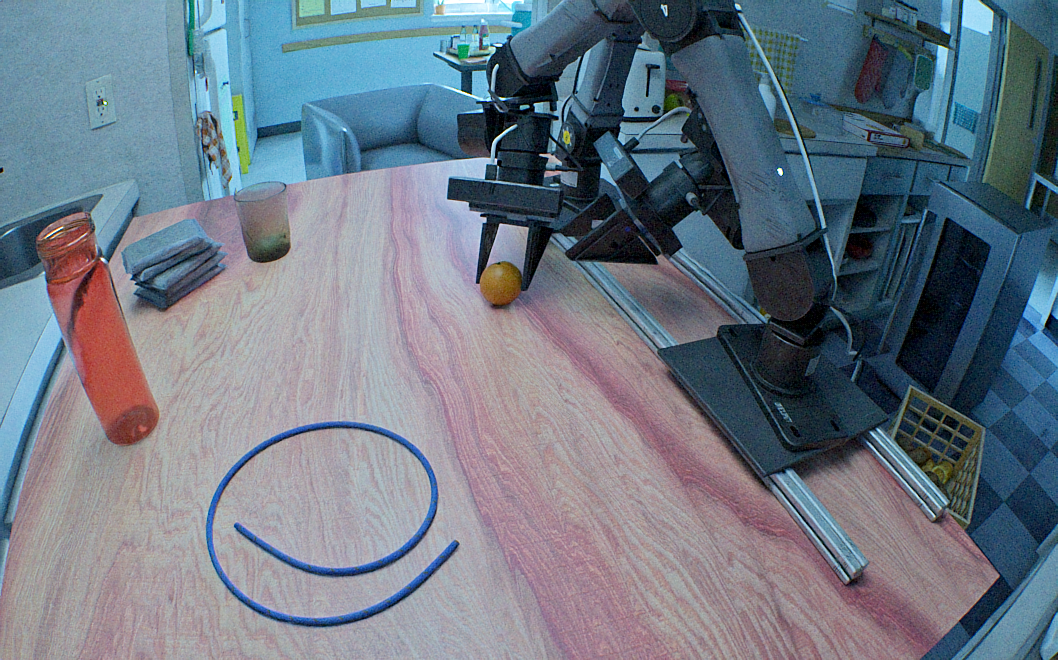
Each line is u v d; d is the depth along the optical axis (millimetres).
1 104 783
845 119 1796
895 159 1786
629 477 488
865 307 2283
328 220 903
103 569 360
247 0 3742
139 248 667
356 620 366
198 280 724
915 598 361
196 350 611
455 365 607
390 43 4544
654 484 481
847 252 2188
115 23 836
